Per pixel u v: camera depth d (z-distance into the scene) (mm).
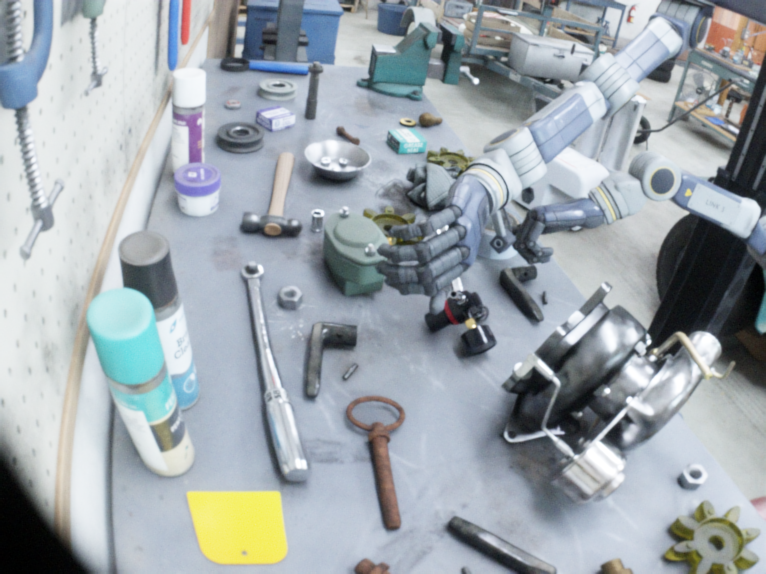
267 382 512
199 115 818
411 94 1533
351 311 694
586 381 495
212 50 1744
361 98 1454
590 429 572
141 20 551
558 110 755
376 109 1403
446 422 561
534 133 719
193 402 466
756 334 2366
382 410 553
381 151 1176
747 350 2241
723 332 2048
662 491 511
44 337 246
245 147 1014
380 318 697
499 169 639
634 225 3199
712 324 1236
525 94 5252
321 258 781
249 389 519
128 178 544
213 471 403
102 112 425
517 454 537
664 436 596
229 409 483
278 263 740
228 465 417
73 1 297
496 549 397
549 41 4316
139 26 546
